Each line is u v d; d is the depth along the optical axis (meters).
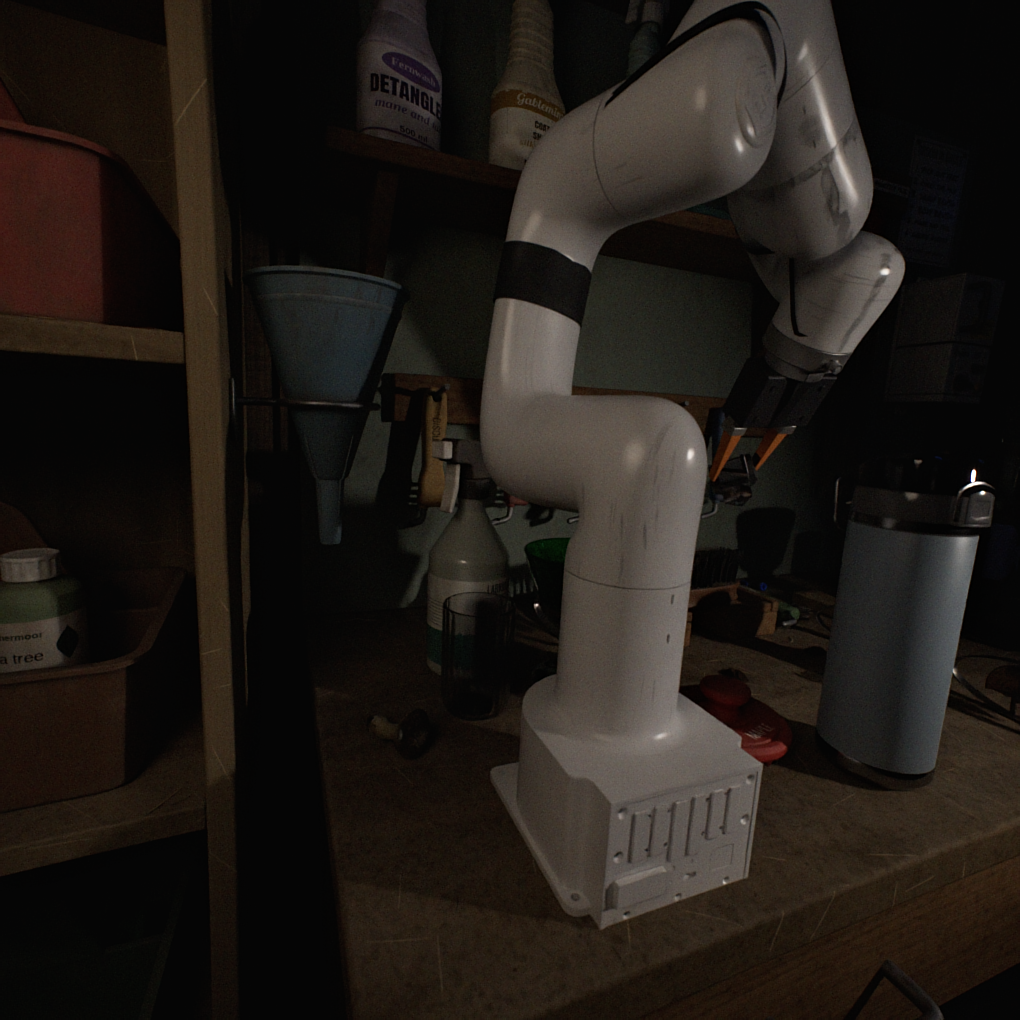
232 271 0.469
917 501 0.384
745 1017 0.333
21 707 0.370
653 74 0.308
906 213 0.986
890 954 0.384
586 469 0.322
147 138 0.570
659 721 0.334
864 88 0.926
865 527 0.411
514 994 0.259
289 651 0.726
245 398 0.425
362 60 0.540
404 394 0.691
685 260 0.782
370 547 0.726
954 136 1.023
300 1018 0.826
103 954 0.524
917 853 0.359
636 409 0.314
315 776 0.770
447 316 0.712
